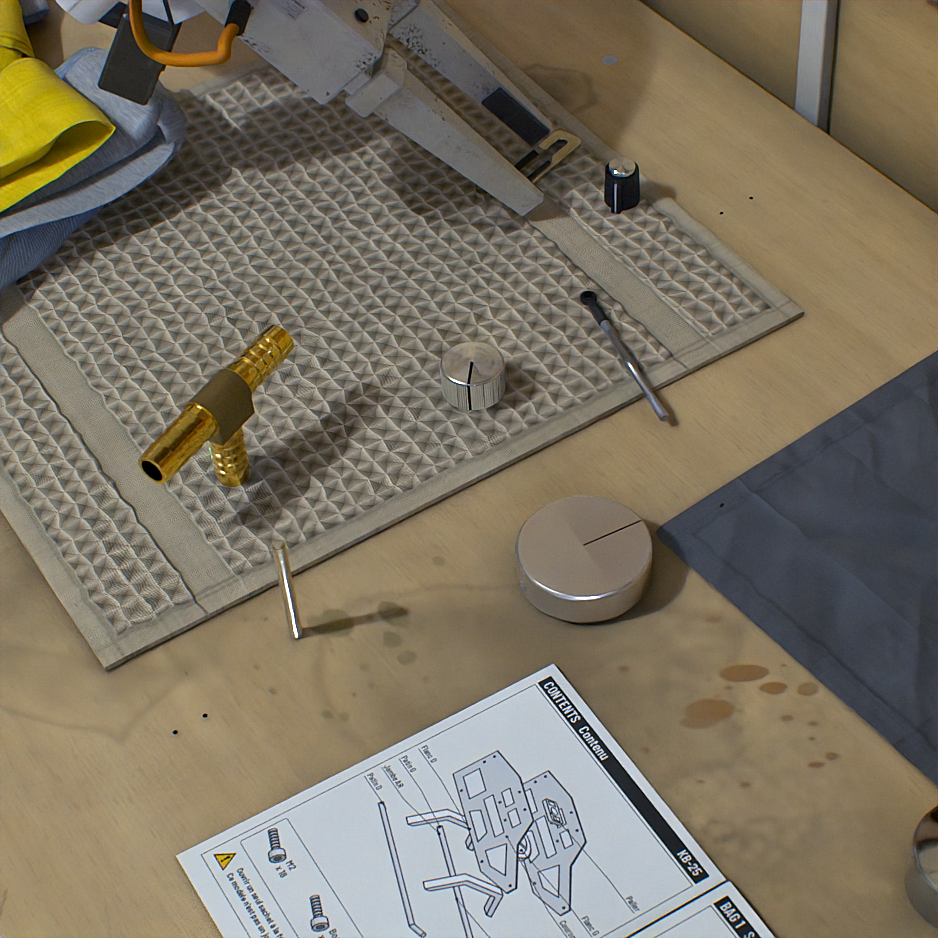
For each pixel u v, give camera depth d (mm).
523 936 612
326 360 794
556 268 825
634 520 708
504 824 641
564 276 821
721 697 673
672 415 766
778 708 668
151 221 862
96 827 650
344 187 870
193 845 643
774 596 700
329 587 716
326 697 682
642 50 935
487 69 851
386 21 786
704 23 949
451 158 818
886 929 607
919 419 756
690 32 963
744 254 829
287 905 624
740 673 679
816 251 828
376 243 843
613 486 742
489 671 686
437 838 639
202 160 890
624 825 638
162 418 777
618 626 696
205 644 701
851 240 832
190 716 679
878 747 655
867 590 700
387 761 661
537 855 632
